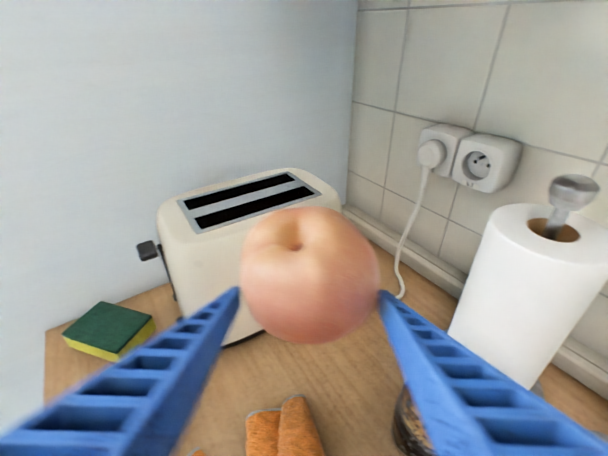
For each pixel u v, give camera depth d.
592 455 0.066
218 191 0.466
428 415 0.097
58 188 0.426
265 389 0.409
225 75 0.479
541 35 0.354
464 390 0.088
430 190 0.548
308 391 0.405
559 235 0.299
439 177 0.524
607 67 0.319
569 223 0.292
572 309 0.272
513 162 0.410
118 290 0.542
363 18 0.546
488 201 0.467
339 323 0.147
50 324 0.503
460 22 0.419
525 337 0.297
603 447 0.068
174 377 0.089
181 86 0.452
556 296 0.265
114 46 0.391
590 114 0.341
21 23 0.340
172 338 0.112
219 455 0.348
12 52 0.346
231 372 0.430
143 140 0.457
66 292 0.494
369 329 0.484
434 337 0.121
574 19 0.328
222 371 0.431
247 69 0.493
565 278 0.254
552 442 0.077
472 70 0.426
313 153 0.643
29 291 0.464
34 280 0.461
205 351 0.115
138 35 0.399
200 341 0.110
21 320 0.476
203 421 0.378
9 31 0.338
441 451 0.087
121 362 0.096
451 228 0.537
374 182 0.659
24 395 0.534
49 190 0.421
